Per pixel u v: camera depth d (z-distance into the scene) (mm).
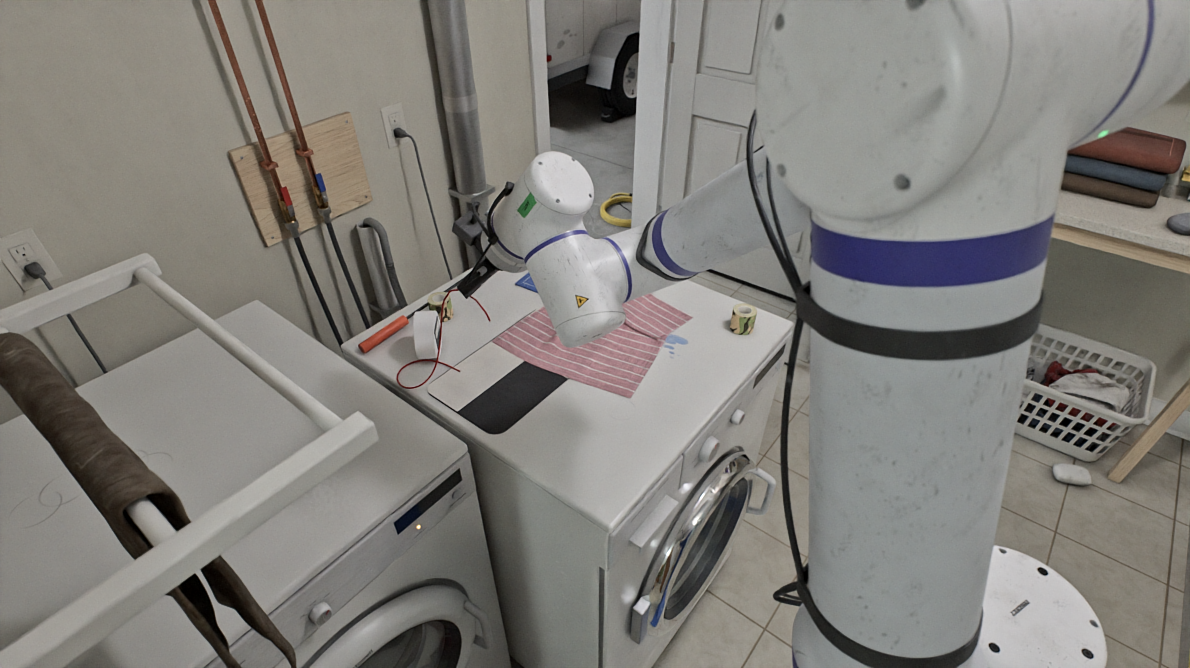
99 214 1330
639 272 862
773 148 362
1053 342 2484
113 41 1230
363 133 1742
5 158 1176
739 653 1781
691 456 1158
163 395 1225
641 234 867
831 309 387
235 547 960
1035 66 276
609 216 3714
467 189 2022
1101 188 1933
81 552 958
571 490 1032
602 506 1007
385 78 1726
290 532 979
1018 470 2263
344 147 1694
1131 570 1956
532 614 1445
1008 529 2076
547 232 833
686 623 1850
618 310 837
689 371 1253
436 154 1973
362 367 1316
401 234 1994
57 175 1247
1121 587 1913
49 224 1269
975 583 440
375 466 1078
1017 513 2123
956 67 262
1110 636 1800
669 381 1231
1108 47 300
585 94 5538
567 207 809
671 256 806
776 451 2351
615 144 4654
